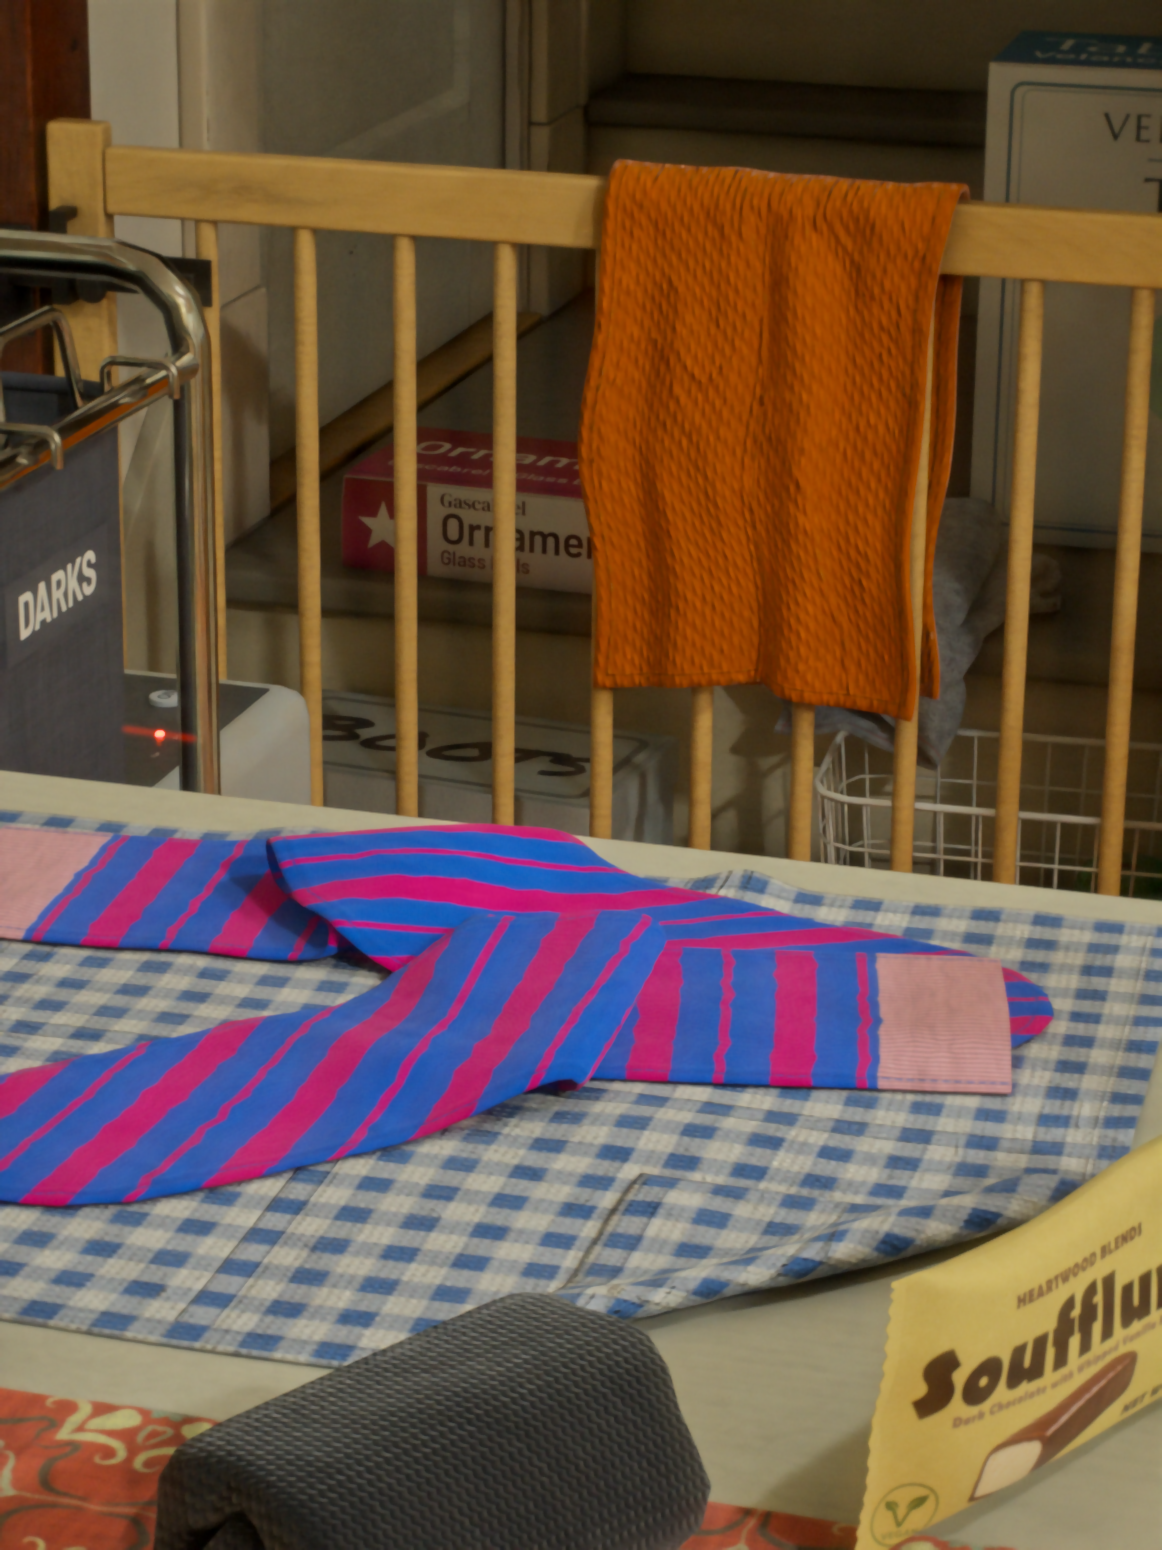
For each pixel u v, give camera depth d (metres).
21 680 1.867
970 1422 0.722
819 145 3.906
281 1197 0.875
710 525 2.544
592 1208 0.871
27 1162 0.885
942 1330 0.708
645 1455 0.686
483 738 2.939
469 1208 0.870
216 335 2.625
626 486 2.559
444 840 1.046
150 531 2.962
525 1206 0.872
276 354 3.295
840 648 2.555
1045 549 3.126
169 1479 0.664
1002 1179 0.887
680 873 1.070
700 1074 0.936
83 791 1.127
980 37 3.963
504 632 2.629
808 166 3.916
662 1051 0.947
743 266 2.486
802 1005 0.970
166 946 1.008
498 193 2.529
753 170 2.486
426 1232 0.859
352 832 1.047
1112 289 3.059
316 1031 0.951
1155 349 3.065
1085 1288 0.737
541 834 1.063
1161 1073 0.945
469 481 3.017
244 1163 0.886
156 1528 0.673
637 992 0.963
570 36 3.875
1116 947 1.019
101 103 2.835
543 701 3.034
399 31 3.541
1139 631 2.921
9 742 1.863
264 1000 0.981
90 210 2.614
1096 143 3.026
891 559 2.522
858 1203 0.871
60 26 2.632
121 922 1.024
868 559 2.529
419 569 3.037
